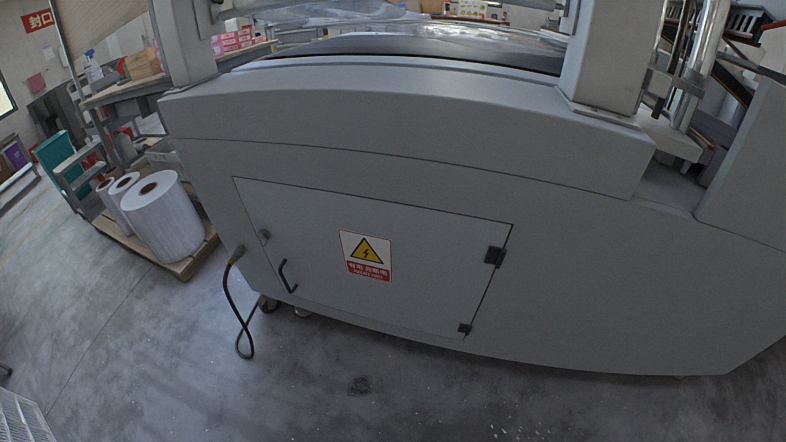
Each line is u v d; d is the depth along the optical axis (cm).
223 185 50.2
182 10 33.9
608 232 32.8
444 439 60.9
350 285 60.3
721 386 52.4
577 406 63.2
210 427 58.8
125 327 78.3
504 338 58.3
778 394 37.9
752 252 23.7
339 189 42.1
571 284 41.4
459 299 52.5
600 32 22.4
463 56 50.8
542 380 71.0
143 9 54.2
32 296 77.5
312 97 32.7
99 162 146.7
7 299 70.6
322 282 63.2
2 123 175.4
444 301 54.3
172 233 88.3
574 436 56.8
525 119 27.3
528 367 74.6
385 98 30.5
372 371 75.9
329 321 88.2
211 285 97.0
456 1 536.8
